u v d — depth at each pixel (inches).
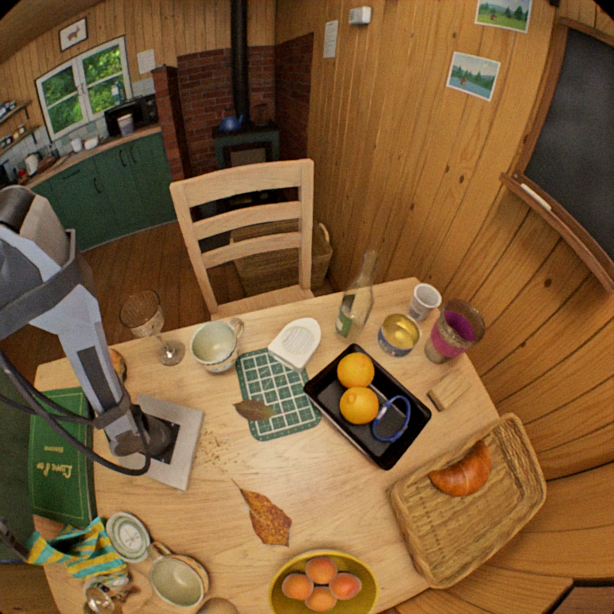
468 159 17.98
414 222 29.03
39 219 3.59
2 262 2.58
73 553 6.43
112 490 12.14
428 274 29.13
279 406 17.39
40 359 45.45
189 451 14.59
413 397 16.43
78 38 21.91
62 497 9.84
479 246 20.38
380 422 17.02
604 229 7.82
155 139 53.91
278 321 21.75
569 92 5.64
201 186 23.41
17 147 36.89
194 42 44.97
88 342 6.20
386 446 15.97
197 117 68.82
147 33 34.98
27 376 41.63
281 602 8.21
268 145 65.27
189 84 57.46
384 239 36.82
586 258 8.93
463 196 20.44
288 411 17.21
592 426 9.82
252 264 67.80
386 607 8.71
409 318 20.72
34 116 33.70
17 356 44.18
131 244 73.37
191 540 11.25
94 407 7.95
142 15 28.14
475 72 12.09
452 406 17.71
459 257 23.41
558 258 12.49
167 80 40.48
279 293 39.28
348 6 19.77
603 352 9.39
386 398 18.09
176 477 13.39
